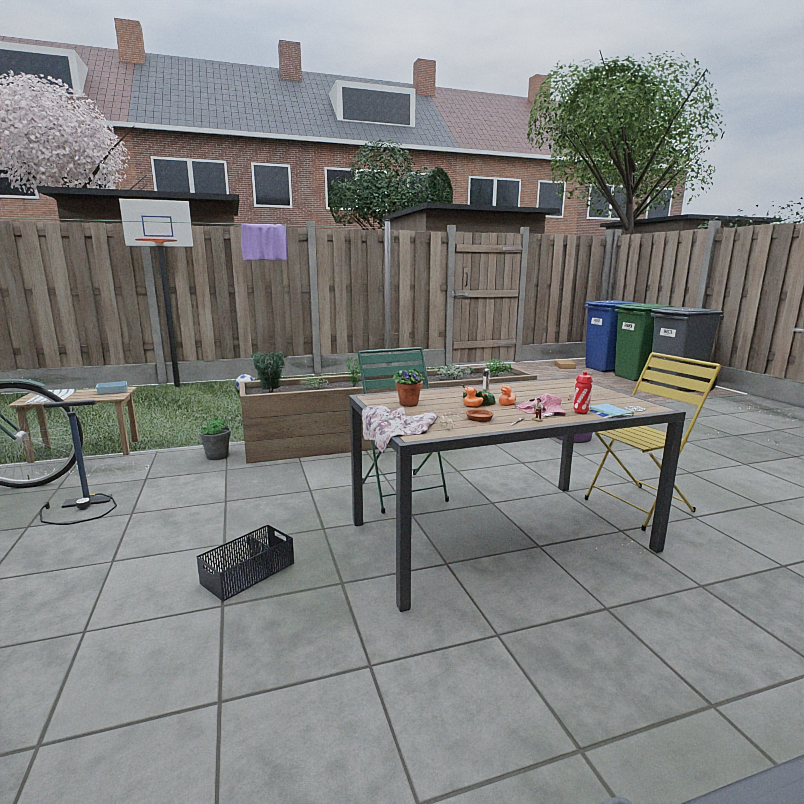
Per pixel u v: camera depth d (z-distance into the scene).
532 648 1.885
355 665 1.802
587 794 1.367
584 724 1.574
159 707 1.629
